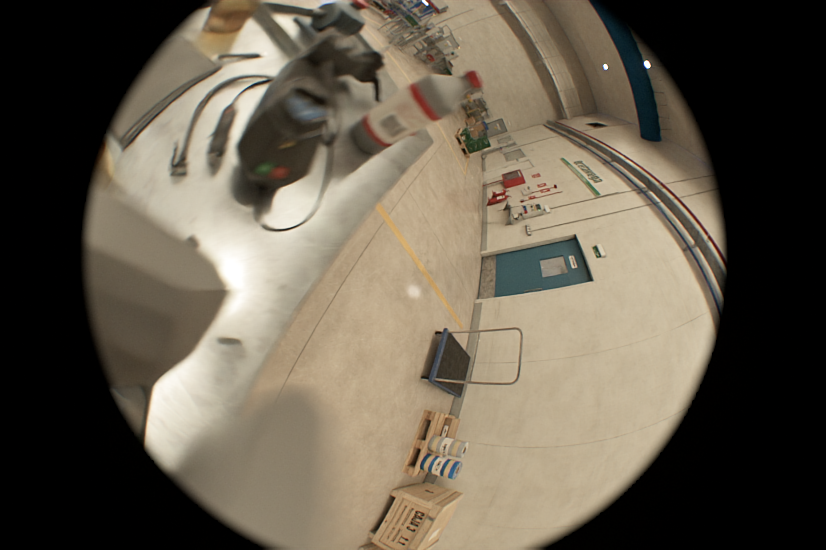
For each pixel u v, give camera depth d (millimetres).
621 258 1857
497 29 5150
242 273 159
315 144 147
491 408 1812
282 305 191
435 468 1109
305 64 124
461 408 2019
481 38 6068
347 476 784
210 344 113
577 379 1392
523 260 3404
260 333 162
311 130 131
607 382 1069
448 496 895
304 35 218
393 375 1450
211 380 100
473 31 5832
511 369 2068
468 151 5101
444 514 662
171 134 76
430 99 238
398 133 306
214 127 125
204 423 70
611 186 2738
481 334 2745
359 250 1440
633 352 1007
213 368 107
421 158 2637
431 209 2534
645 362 781
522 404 1625
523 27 4113
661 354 618
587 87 5172
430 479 1325
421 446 1337
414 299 1877
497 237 4136
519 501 605
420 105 249
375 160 372
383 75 487
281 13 143
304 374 897
